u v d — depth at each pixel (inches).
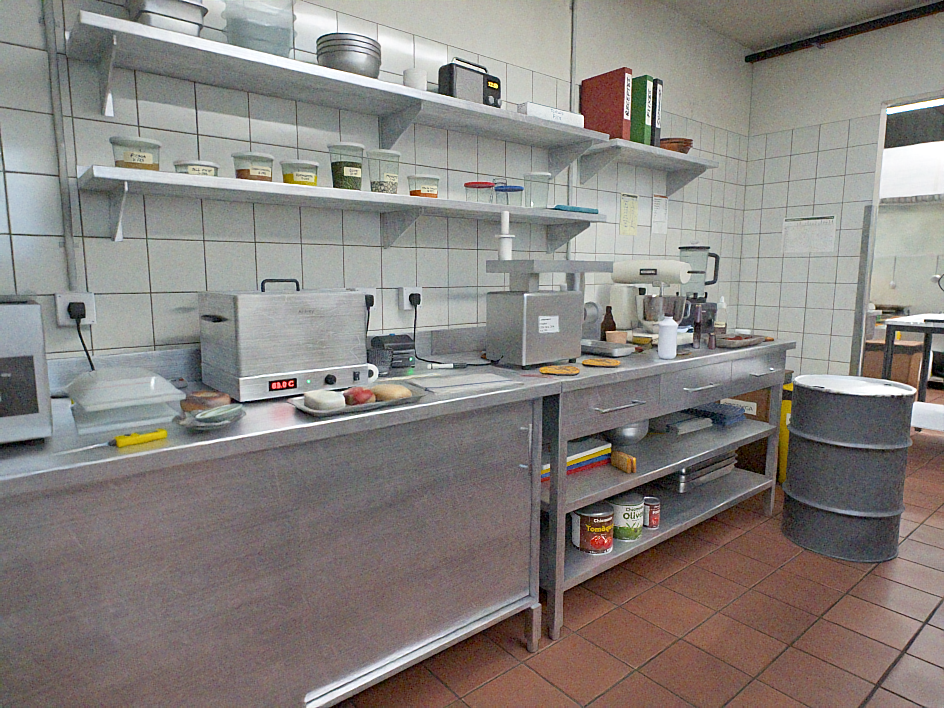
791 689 68.93
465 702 66.84
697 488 111.12
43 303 60.35
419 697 67.46
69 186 60.67
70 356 62.29
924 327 147.82
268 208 73.80
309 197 66.48
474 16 90.56
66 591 42.38
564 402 73.35
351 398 56.35
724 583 92.31
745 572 95.69
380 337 80.02
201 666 49.15
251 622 51.52
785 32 133.51
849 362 134.47
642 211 123.01
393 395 57.98
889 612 84.54
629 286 110.81
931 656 74.89
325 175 78.10
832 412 98.48
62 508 41.68
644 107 103.73
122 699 45.54
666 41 121.96
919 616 83.58
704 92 132.94
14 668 40.90
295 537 53.31
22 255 58.83
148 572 45.74
